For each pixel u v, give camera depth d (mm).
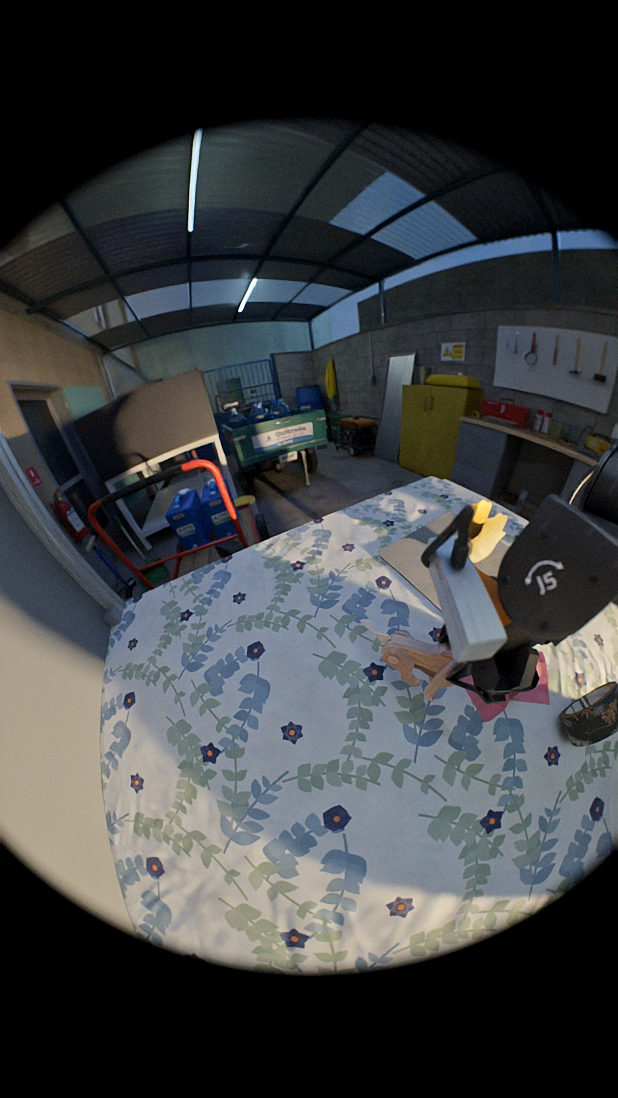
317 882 79
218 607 452
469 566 119
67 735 151
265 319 2940
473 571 115
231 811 158
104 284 715
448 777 164
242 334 5029
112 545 648
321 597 445
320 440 2184
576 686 177
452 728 216
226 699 296
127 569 1760
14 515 197
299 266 1434
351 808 159
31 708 118
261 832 136
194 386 1378
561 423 956
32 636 180
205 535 1377
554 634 62
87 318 1443
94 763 161
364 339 2462
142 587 1536
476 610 95
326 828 140
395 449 2767
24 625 171
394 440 2733
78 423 1010
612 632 201
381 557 508
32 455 805
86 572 363
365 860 99
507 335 989
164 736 237
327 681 311
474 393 1494
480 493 1658
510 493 1610
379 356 2439
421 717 241
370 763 205
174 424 1472
